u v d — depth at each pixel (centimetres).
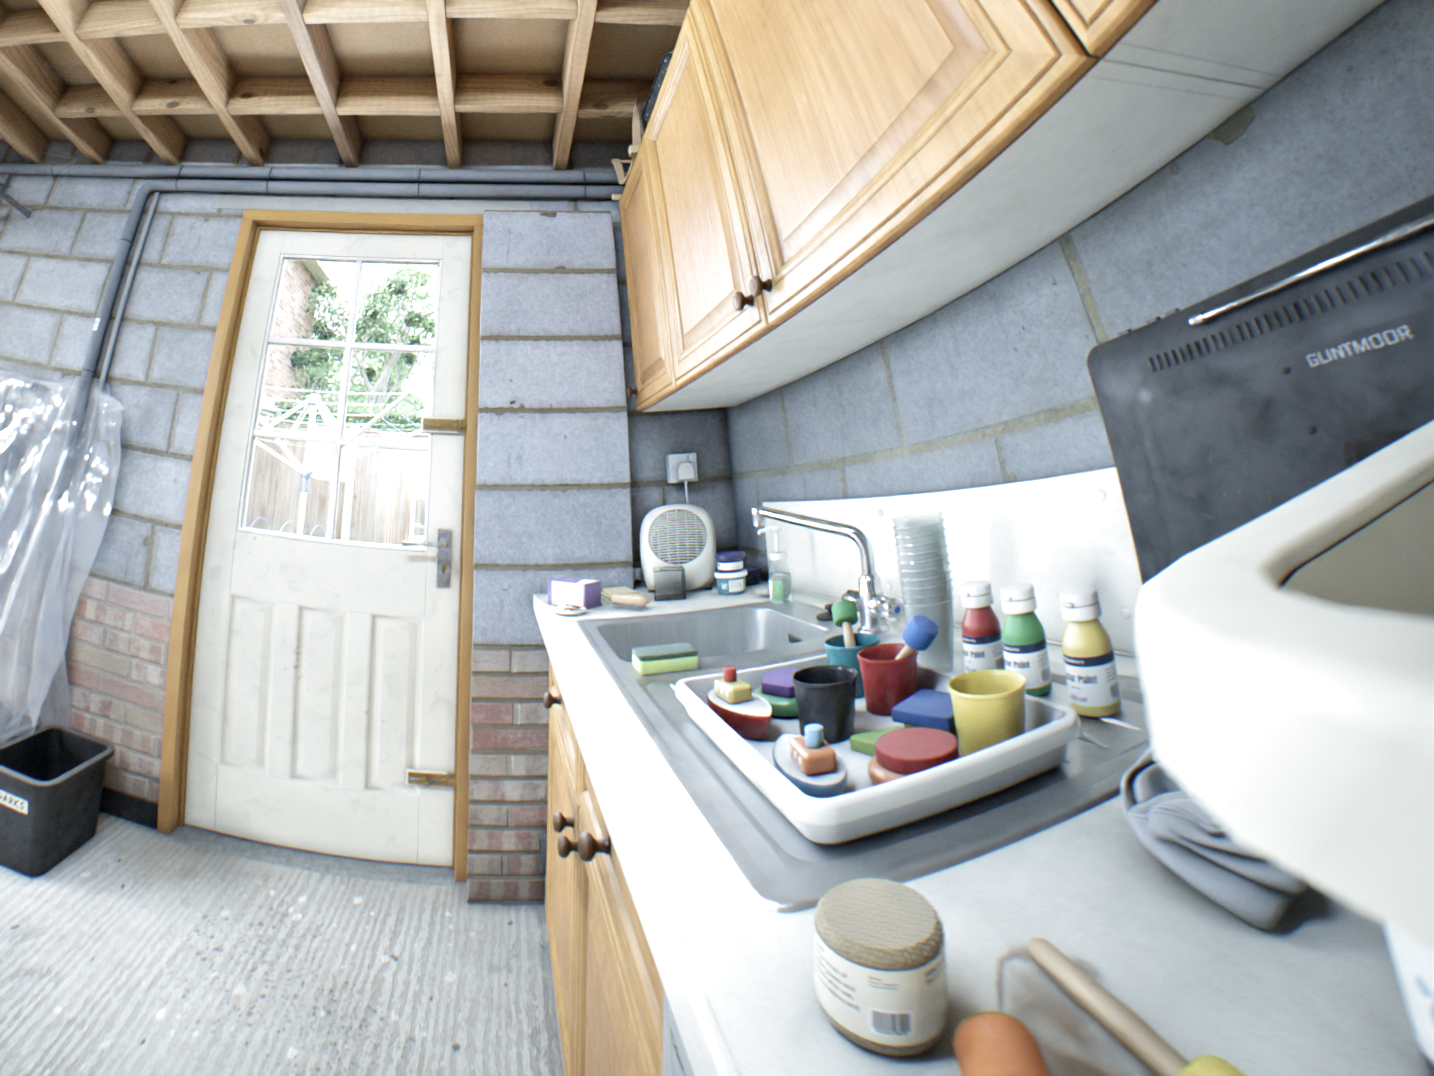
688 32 116.3
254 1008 43.2
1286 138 25.1
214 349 172.6
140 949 49.7
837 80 60.8
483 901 78.3
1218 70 25.8
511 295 174.4
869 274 59.8
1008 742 21.8
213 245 194.8
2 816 64.4
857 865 17.9
